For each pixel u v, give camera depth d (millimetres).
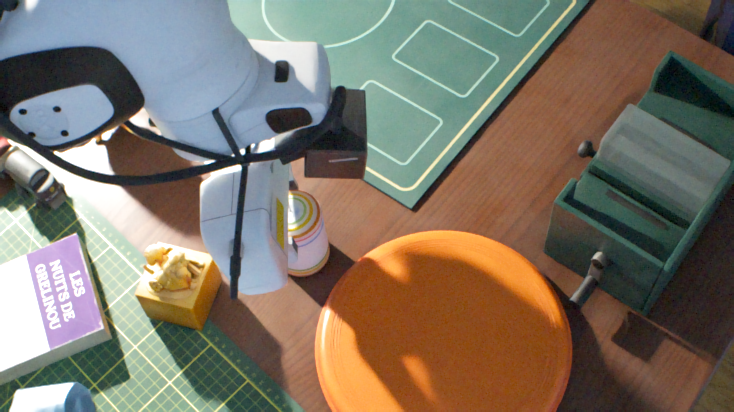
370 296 784
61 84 523
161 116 590
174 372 780
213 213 642
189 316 771
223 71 574
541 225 828
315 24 929
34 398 736
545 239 822
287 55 619
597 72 896
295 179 781
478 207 837
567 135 866
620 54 905
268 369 781
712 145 789
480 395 745
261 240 634
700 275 803
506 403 742
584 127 869
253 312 803
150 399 771
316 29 926
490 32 916
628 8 930
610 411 756
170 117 587
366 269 795
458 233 807
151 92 566
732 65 897
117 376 781
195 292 761
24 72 520
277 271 660
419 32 919
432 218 834
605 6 931
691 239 737
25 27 516
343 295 786
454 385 749
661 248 749
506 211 834
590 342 781
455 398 745
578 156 856
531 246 819
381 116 878
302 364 782
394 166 854
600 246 743
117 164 872
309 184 853
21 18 518
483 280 786
